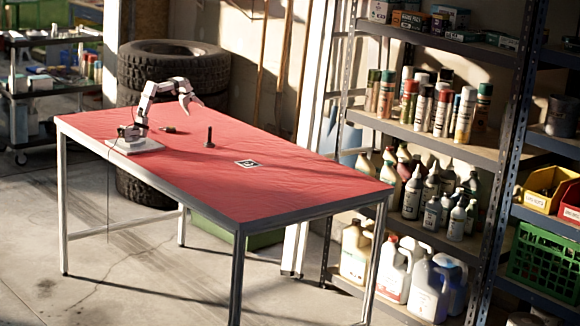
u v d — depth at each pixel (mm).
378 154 3699
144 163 2995
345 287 3826
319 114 3629
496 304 3722
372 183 3011
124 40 5127
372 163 3710
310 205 2733
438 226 3378
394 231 3797
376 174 3703
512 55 2886
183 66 4383
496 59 2922
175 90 3222
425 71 3526
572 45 2703
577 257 3216
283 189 2859
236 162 3100
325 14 3510
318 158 3244
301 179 2979
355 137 4118
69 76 5532
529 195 2962
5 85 5106
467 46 3009
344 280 3828
